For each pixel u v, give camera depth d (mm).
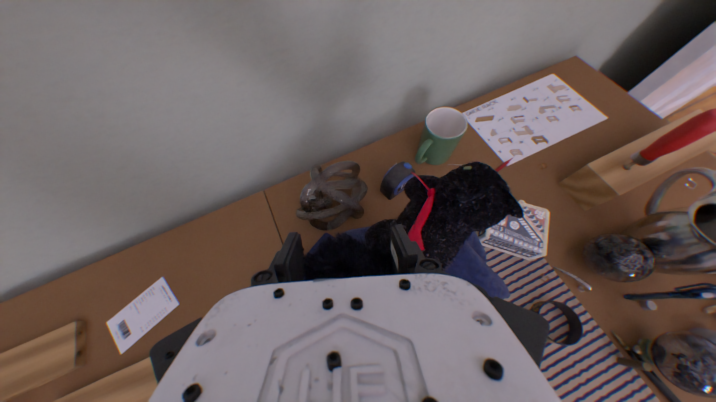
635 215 454
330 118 480
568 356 375
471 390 51
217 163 452
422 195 220
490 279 362
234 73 329
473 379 53
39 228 404
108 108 300
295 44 332
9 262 438
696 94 1106
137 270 482
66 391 407
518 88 596
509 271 430
